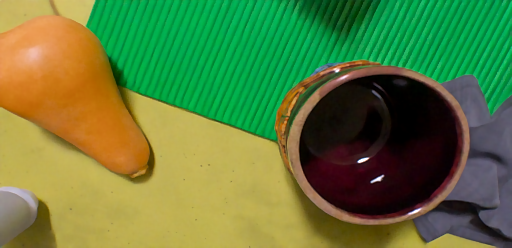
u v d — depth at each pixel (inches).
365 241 12.49
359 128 11.36
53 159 11.95
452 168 8.19
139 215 12.27
